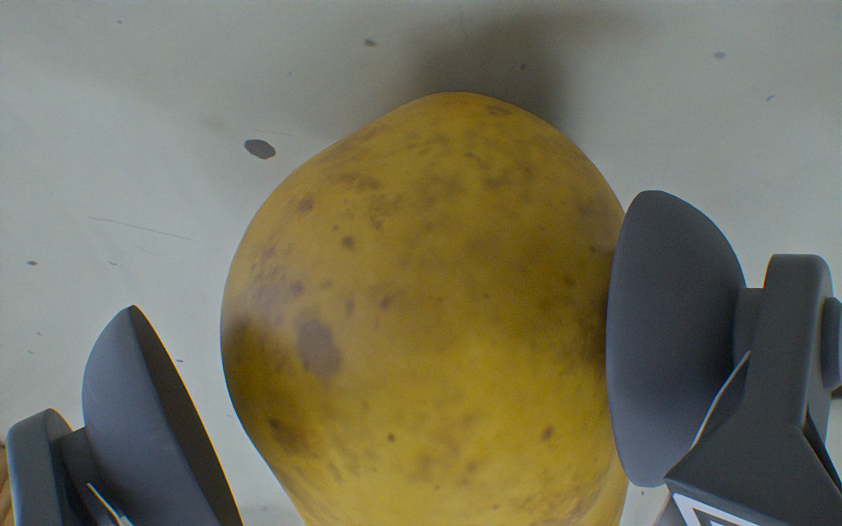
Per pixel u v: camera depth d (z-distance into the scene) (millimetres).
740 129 212
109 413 164
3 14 200
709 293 156
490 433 168
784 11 189
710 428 153
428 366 164
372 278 166
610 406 153
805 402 143
